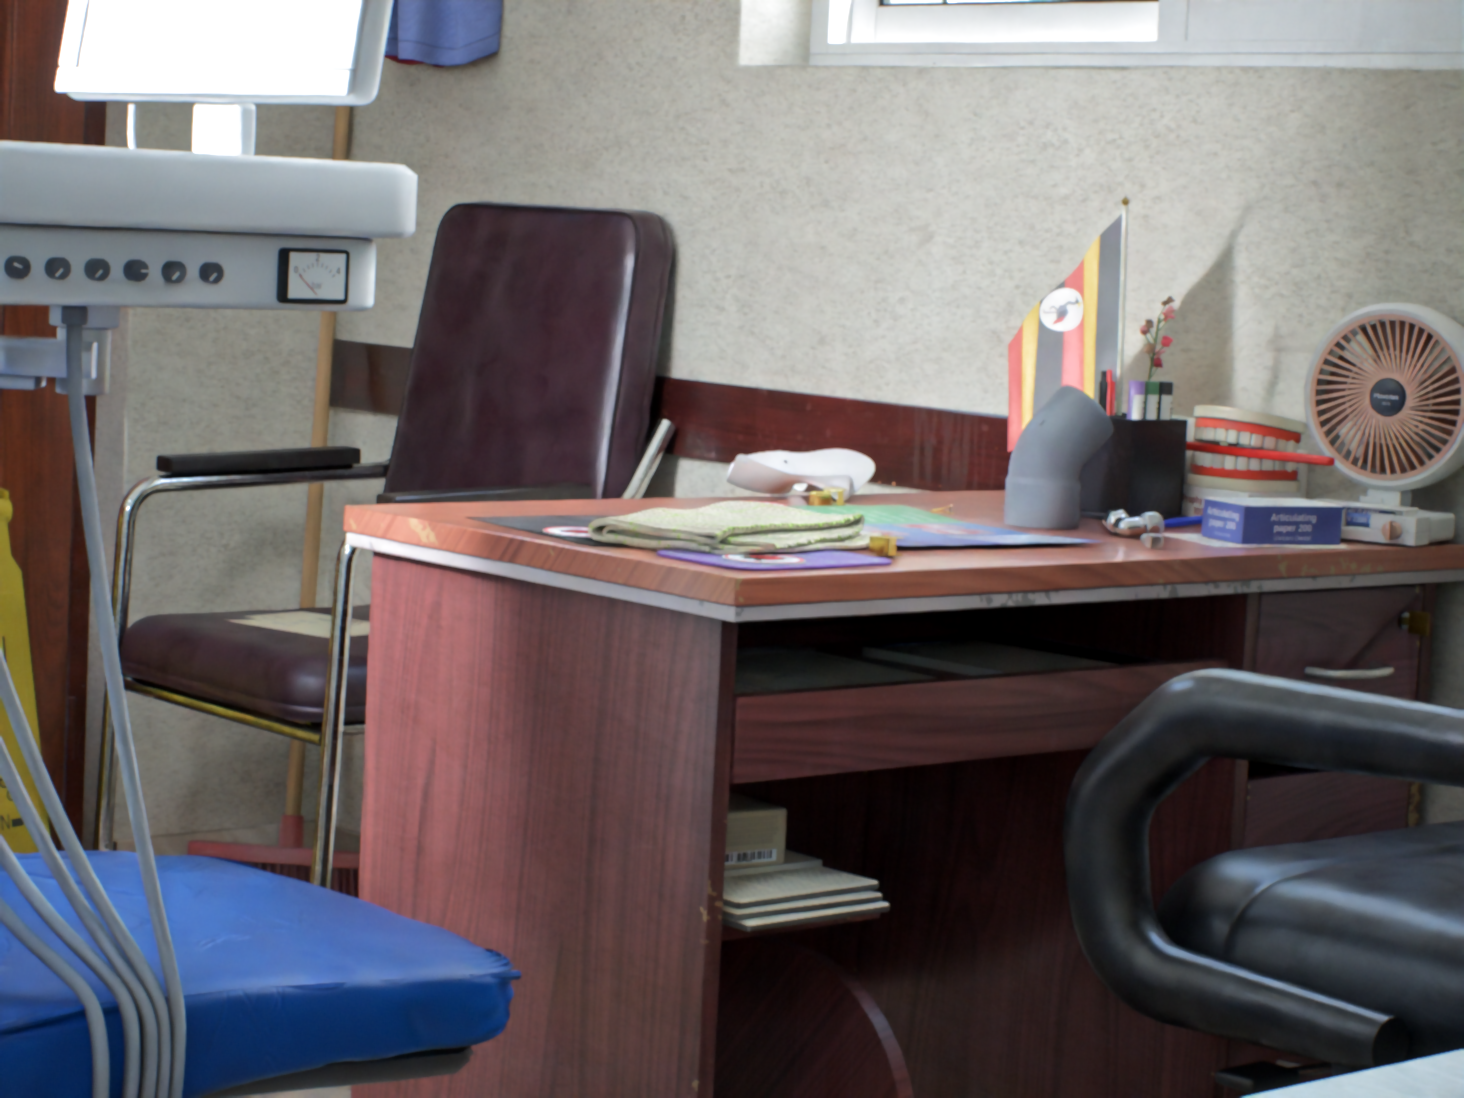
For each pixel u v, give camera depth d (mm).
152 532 4591
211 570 4663
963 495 3481
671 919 2692
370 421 4701
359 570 4733
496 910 2877
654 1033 2714
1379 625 3170
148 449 4572
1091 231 3618
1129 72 3568
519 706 2843
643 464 4109
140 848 2077
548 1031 2825
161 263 2081
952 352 3790
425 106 4576
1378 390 3214
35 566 4552
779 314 4019
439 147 4553
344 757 4777
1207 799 3079
